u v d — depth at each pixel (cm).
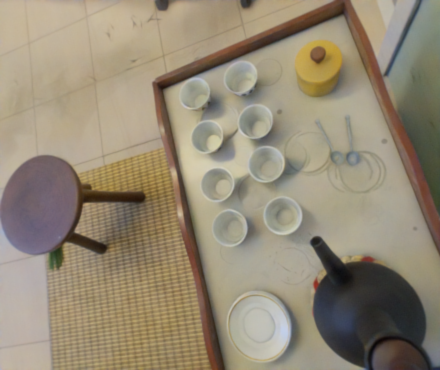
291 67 59.8
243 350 52.3
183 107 65.7
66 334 117.3
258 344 52.4
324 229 53.8
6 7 155.4
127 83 126.4
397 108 94.2
